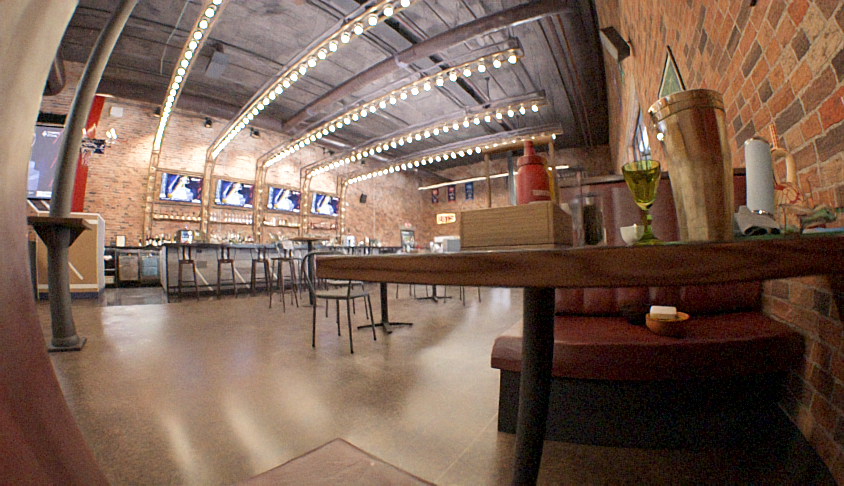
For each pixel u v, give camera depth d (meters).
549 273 0.237
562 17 4.483
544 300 0.548
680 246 0.174
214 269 5.176
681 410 0.651
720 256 0.153
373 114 9.203
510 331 1.043
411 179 16.362
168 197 6.027
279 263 6.236
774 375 0.437
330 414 1.188
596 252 0.215
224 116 5.911
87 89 1.072
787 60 0.282
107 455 0.414
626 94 3.897
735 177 0.783
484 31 4.017
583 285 0.221
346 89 5.804
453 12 4.685
